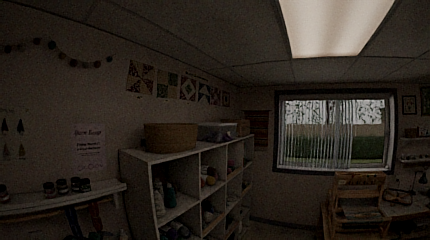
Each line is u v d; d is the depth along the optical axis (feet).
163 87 3.809
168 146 2.750
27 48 1.051
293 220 6.357
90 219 1.834
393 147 4.380
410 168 3.748
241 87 8.213
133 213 2.379
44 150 1.368
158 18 2.212
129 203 2.441
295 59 3.880
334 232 3.126
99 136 2.321
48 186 1.133
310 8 1.819
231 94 7.452
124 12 1.886
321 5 1.695
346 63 3.641
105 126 2.450
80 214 1.690
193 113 4.925
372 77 4.422
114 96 2.635
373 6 1.335
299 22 2.231
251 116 7.895
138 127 3.148
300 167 6.818
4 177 0.645
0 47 0.614
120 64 2.719
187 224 3.340
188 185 3.360
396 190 3.655
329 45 2.840
